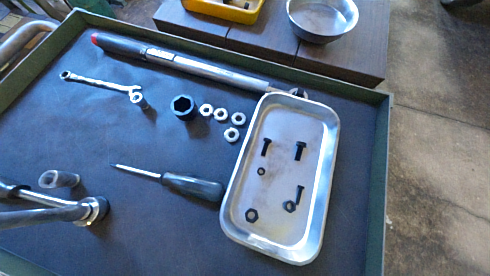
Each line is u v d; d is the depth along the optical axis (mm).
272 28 374
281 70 323
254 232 228
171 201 255
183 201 255
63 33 353
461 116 1272
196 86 328
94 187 261
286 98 281
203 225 244
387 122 276
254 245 202
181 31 391
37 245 234
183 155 280
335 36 319
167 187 262
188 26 374
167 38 347
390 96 292
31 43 1270
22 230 240
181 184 235
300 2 373
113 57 351
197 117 305
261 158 263
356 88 303
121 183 263
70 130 293
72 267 225
